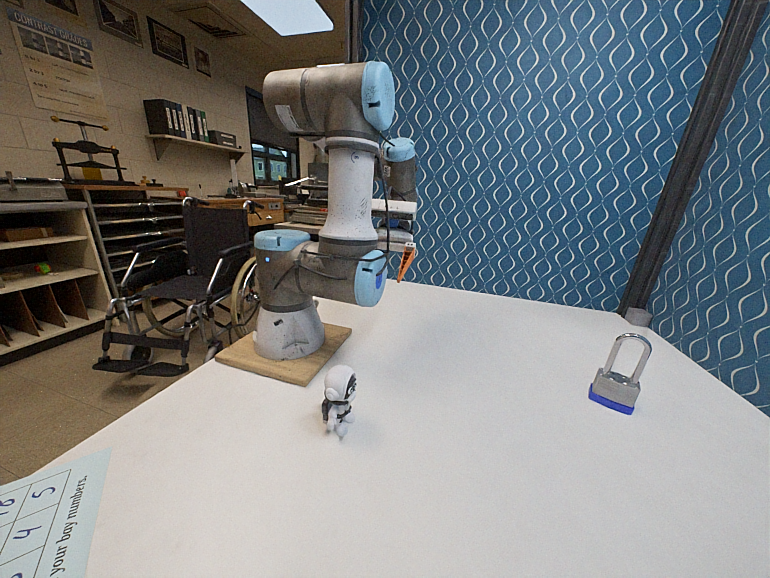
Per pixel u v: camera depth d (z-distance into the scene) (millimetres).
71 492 252
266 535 232
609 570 222
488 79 684
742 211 487
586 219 714
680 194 619
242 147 3520
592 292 763
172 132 2438
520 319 684
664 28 566
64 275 1702
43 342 1637
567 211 721
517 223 766
